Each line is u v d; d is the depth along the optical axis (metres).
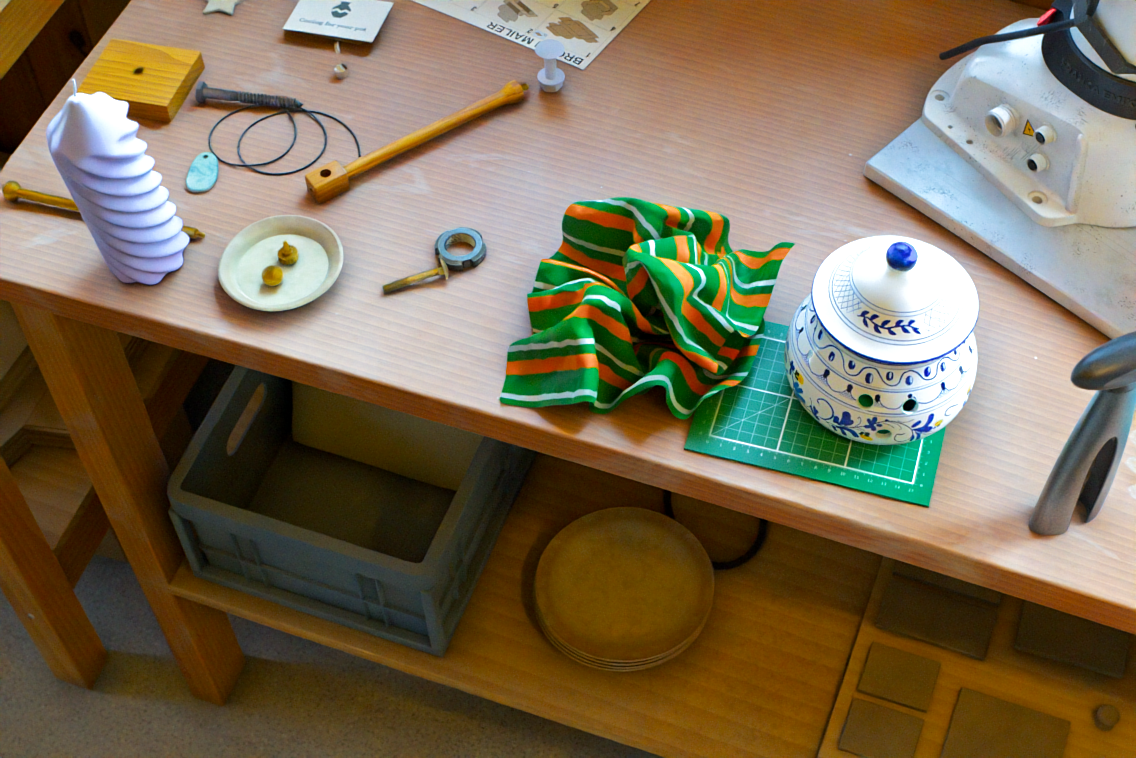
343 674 2.080
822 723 1.699
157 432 2.074
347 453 1.852
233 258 1.274
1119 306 1.221
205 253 1.292
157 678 2.084
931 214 1.281
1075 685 1.699
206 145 1.352
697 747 1.690
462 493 1.642
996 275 1.261
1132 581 1.126
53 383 1.495
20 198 1.331
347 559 1.617
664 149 1.333
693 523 1.820
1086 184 1.228
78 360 1.461
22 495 1.771
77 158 1.119
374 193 1.317
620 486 1.845
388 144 1.323
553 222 1.296
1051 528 1.137
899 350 1.092
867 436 1.149
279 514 1.835
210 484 1.725
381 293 1.265
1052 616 1.724
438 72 1.386
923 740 1.674
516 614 1.770
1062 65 1.182
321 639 1.768
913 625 1.730
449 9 1.424
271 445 1.847
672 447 1.188
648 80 1.374
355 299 1.263
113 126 1.119
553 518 1.827
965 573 1.156
